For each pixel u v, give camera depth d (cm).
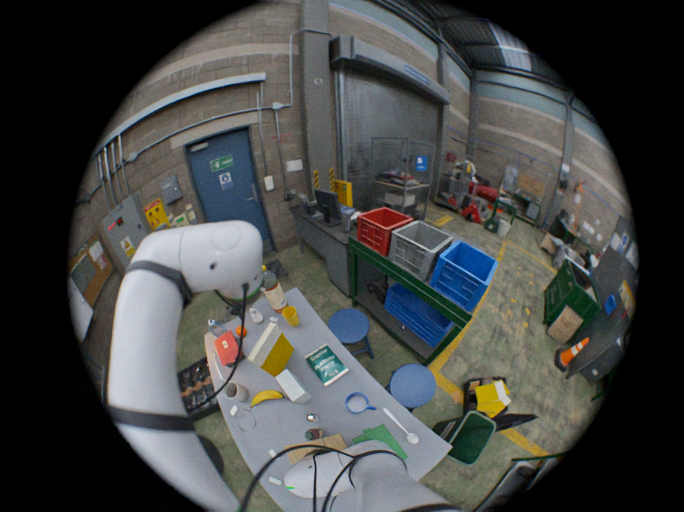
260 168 181.8
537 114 174.3
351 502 18.8
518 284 192.3
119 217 58.5
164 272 12.2
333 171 233.8
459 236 300.7
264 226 239.9
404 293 168.7
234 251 18.8
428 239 113.1
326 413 50.8
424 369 87.7
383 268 113.0
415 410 97.8
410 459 33.2
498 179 472.9
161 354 8.1
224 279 19.3
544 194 330.0
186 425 5.5
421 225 112.7
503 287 191.0
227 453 54.5
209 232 17.5
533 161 307.8
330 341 77.2
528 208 388.8
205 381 93.6
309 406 52.7
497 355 120.1
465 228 333.4
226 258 18.3
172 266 13.9
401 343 147.3
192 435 5.4
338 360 66.9
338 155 238.7
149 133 50.1
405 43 127.1
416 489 6.6
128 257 83.6
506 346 124.7
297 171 217.7
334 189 251.1
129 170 52.4
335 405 53.6
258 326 82.2
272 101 132.9
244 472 44.9
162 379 6.6
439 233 103.6
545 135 202.4
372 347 146.0
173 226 133.2
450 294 85.2
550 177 276.2
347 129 215.2
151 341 7.6
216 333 75.5
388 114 235.6
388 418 48.5
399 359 135.0
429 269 91.5
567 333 89.2
